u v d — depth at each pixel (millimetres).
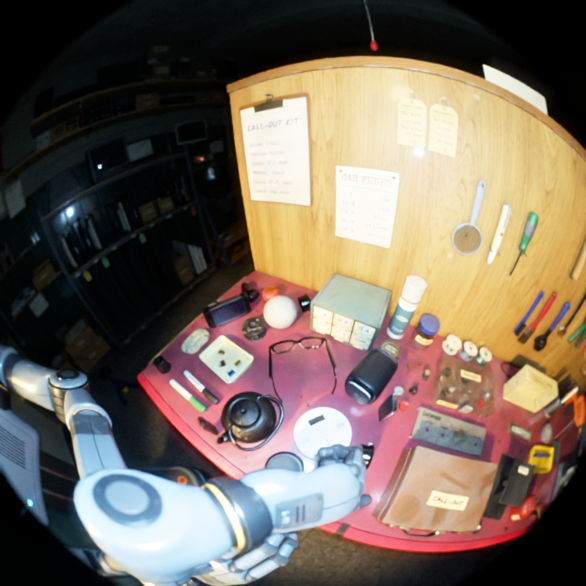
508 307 335
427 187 336
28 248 689
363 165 388
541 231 189
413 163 322
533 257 232
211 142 1951
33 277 789
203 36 798
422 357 479
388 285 545
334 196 478
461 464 201
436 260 419
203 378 484
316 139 401
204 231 2040
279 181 524
